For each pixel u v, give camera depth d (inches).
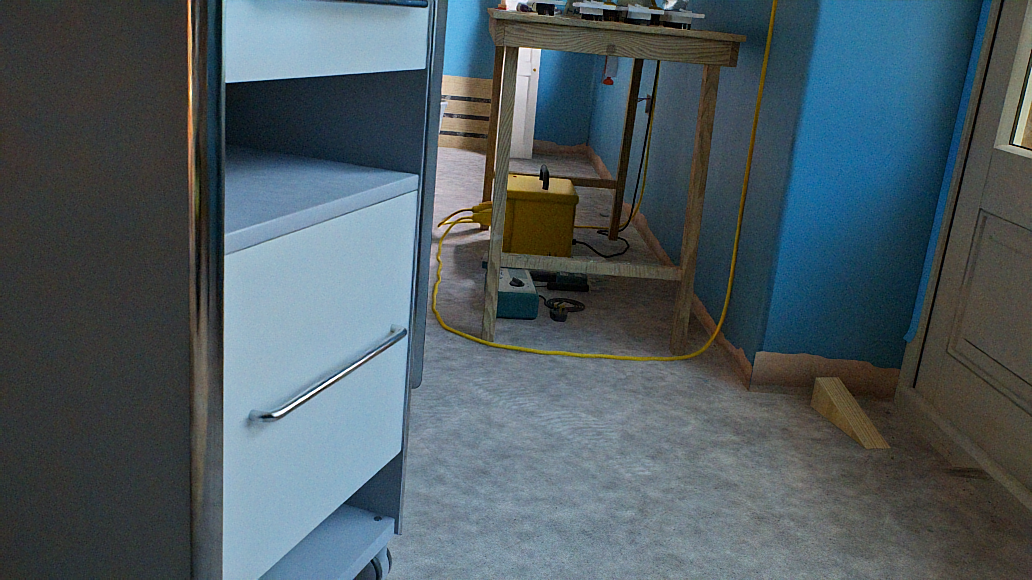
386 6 40.72
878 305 86.00
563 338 97.43
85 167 33.31
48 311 35.54
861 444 78.69
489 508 63.37
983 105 78.20
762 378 87.58
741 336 91.50
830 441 78.93
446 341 93.38
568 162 209.70
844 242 84.15
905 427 83.27
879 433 80.05
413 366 54.40
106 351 35.05
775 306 85.66
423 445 71.35
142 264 33.50
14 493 38.56
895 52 79.49
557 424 77.16
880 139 81.59
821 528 64.91
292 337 38.28
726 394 86.82
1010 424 71.08
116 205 33.26
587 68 212.80
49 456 37.38
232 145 50.15
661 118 137.26
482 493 65.22
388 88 46.44
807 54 79.63
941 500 70.55
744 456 74.65
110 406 35.65
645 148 147.68
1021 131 75.69
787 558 60.82
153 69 31.37
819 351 87.10
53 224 34.43
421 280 52.88
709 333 102.81
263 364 36.58
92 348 35.25
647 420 79.59
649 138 140.76
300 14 34.64
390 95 46.49
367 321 44.55
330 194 40.63
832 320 86.26
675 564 58.95
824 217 83.42
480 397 80.97
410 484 65.49
